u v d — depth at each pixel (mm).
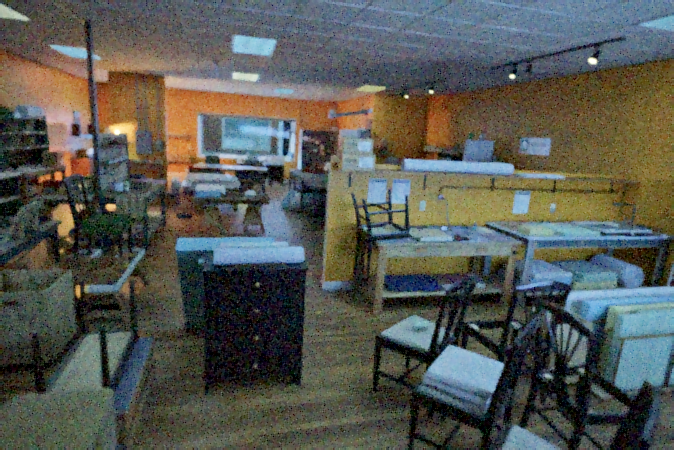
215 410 2654
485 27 4194
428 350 2646
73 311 3336
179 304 4199
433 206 4915
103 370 2079
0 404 2587
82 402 1830
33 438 1600
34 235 3817
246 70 8248
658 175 5150
